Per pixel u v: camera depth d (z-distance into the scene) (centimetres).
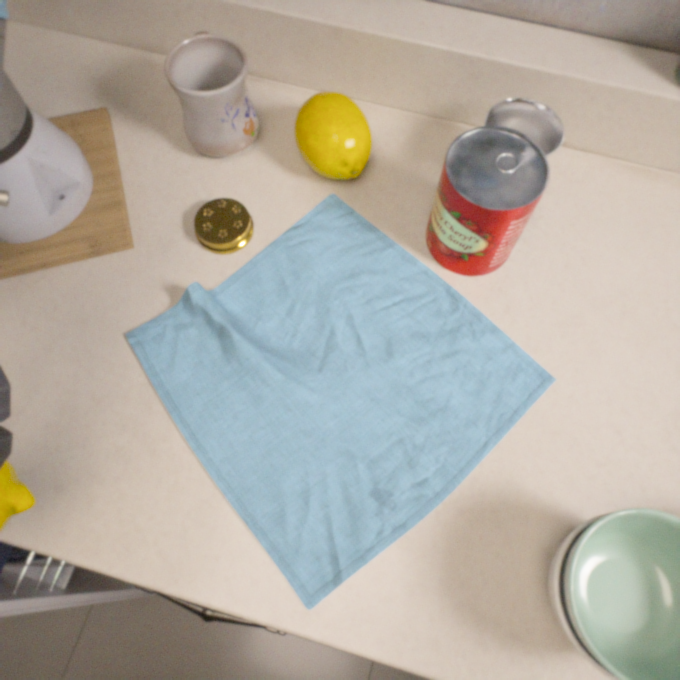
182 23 60.4
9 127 45.9
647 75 53.2
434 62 56.0
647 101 53.4
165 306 53.2
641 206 58.4
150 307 53.1
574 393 50.5
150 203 57.6
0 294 53.4
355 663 114.8
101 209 55.3
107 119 59.7
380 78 59.6
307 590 43.9
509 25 55.5
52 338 51.7
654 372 51.4
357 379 50.5
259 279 54.3
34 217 51.5
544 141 54.9
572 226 57.3
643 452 48.6
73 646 115.1
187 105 52.6
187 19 59.7
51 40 66.0
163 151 60.1
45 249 53.4
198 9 58.2
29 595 65.7
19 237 52.9
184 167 59.4
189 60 54.0
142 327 51.9
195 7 58.1
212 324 50.1
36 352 51.2
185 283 54.1
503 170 46.4
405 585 44.3
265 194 58.2
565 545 39.7
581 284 54.8
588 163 60.4
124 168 59.2
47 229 53.3
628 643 39.3
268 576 44.4
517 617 43.5
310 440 48.2
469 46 54.3
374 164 59.9
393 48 55.9
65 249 53.5
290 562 44.6
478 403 49.9
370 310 53.2
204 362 50.7
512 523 46.2
